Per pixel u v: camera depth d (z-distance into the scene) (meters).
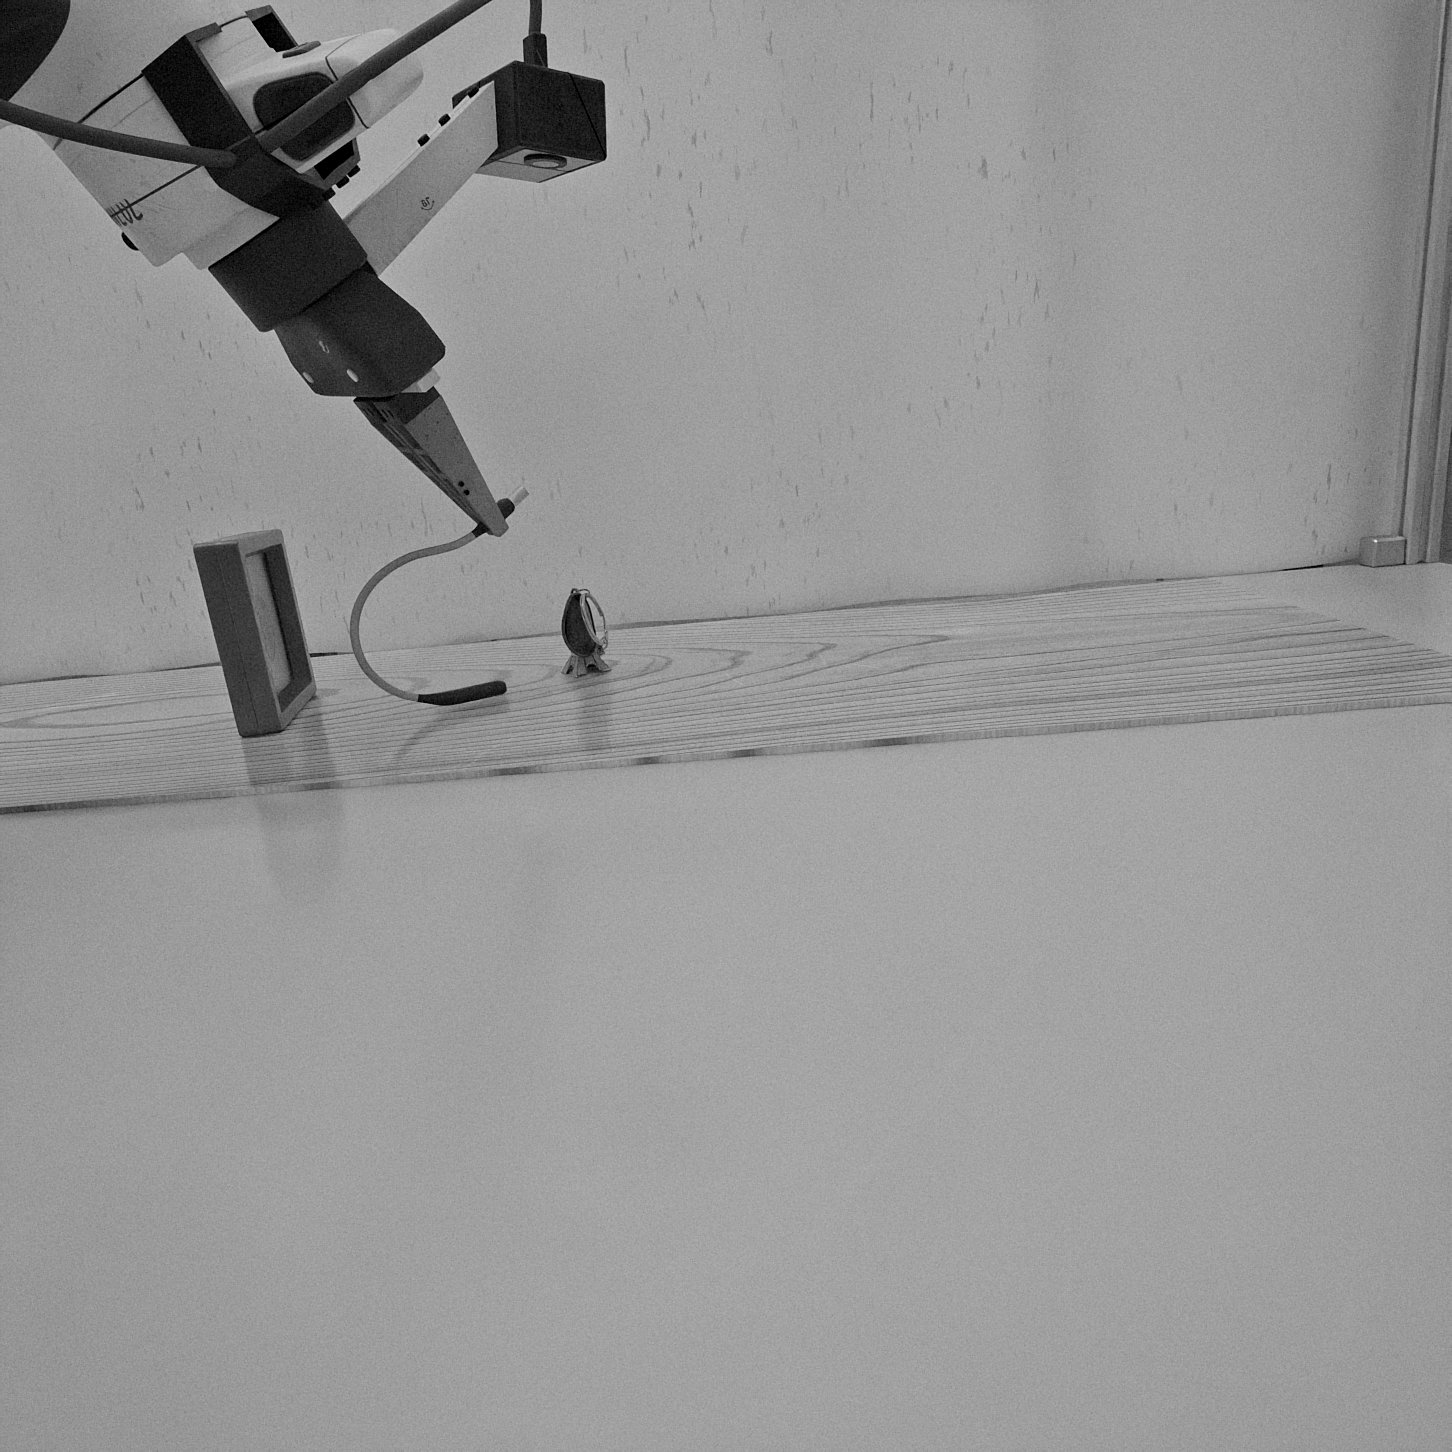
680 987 0.217
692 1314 0.134
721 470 0.661
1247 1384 0.117
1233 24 0.566
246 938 0.264
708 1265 0.142
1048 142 0.589
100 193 0.352
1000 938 0.223
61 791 0.414
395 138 0.608
